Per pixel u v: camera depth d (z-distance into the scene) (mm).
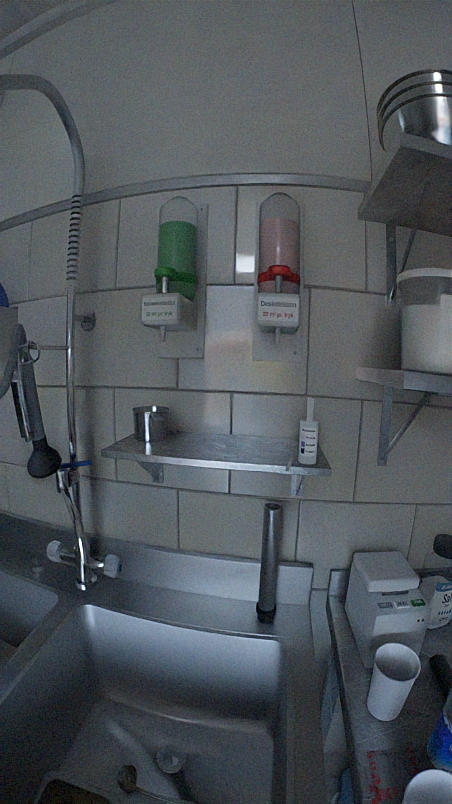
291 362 691
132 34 613
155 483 773
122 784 478
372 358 664
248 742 645
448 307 393
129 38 616
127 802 471
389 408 669
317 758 374
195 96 628
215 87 619
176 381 733
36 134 690
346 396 684
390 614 492
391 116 428
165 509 780
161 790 512
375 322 653
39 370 781
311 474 515
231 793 519
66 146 686
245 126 627
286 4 549
